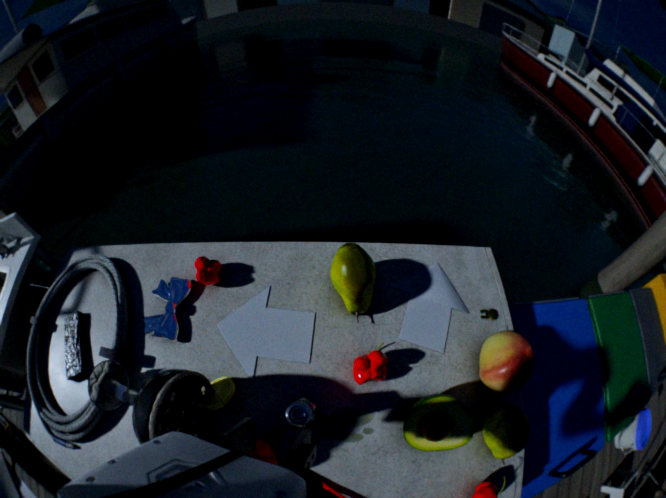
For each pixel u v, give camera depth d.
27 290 0.375
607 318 0.362
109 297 0.350
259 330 0.318
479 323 0.304
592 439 0.216
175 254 0.388
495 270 0.345
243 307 0.335
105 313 0.334
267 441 0.246
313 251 0.378
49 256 0.418
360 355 0.297
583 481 0.418
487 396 0.250
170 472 0.078
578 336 0.362
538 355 0.364
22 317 0.340
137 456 0.081
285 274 0.360
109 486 0.051
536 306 0.420
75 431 0.220
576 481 0.446
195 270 0.370
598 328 0.358
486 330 0.297
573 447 0.229
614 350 0.309
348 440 0.243
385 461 0.226
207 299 0.344
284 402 0.271
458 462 0.211
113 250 0.404
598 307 0.386
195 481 0.076
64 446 0.193
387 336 0.307
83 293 0.355
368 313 0.324
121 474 0.062
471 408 0.246
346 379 0.282
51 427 0.202
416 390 0.268
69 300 0.348
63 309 0.337
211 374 0.289
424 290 0.335
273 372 0.290
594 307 0.389
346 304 0.311
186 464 0.088
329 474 0.222
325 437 0.246
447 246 0.373
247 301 0.340
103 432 0.230
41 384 0.239
